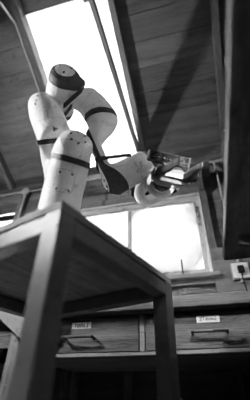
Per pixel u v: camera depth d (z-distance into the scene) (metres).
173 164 0.671
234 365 1.150
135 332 0.996
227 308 0.968
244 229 0.647
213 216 1.879
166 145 2.174
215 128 2.071
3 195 2.432
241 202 0.564
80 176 0.783
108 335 1.013
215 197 1.960
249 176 0.502
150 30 1.800
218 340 0.917
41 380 0.310
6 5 1.816
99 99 0.990
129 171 0.886
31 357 0.315
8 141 2.301
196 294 0.973
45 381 0.314
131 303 0.704
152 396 1.385
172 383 0.546
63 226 0.423
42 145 0.881
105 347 0.992
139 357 0.985
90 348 1.002
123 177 0.878
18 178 2.469
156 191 0.831
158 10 1.740
